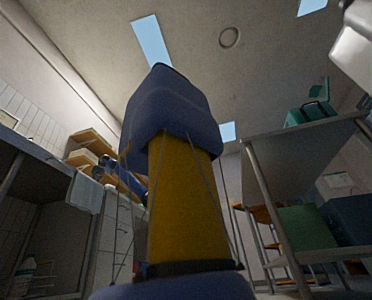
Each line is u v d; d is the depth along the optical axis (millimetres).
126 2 2003
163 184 634
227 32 2353
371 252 768
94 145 2279
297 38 2508
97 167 1578
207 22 2232
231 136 4063
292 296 1553
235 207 2648
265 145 1204
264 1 2131
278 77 2974
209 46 2463
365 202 1047
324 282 2264
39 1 1947
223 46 2508
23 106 1677
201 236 598
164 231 548
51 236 1431
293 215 1112
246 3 2125
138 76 2706
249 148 1144
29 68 1835
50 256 1346
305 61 2798
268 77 2954
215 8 2128
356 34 629
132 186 1467
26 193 1399
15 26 1803
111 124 3115
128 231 1697
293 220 1098
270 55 2658
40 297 969
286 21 2325
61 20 2080
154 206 608
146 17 2107
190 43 2407
